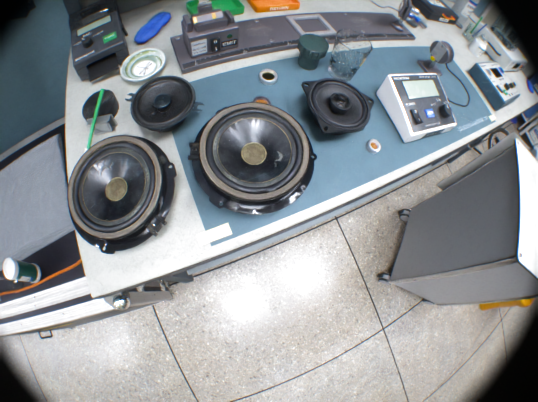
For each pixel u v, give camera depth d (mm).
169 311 1142
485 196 714
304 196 420
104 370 987
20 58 490
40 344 961
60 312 515
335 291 1238
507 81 573
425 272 913
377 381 1077
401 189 1457
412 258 1071
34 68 558
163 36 522
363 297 1236
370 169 447
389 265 1300
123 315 1107
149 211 326
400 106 446
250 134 392
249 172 369
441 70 586
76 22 437
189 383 1027
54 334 1003
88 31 422
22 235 553
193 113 454
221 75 488
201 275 1216
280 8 576
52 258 561
